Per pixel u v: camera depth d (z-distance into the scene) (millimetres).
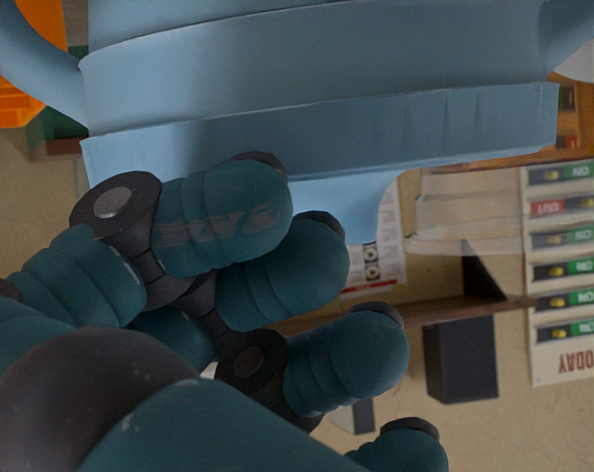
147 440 78
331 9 140
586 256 2426
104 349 85
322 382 151
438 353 2223
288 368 154
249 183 131
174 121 150
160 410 80
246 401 84
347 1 140
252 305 147
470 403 2409
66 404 82
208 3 145
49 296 130
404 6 141
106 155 161
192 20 147
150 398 82
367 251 2287
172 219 133
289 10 140
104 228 134
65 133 1792
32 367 85
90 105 170
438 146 144
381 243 2294
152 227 134
